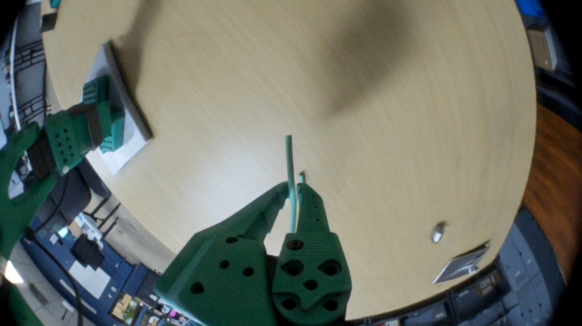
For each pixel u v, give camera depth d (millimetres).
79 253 1219
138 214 285
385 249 221
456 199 157
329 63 115
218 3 95
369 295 328
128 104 144
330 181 171
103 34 100
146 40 112
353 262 246
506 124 88
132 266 4017
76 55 109
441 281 274
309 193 99
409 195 166
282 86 131
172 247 327
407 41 91
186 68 129
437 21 72
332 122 140
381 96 121
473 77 84
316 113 139
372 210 184
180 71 131
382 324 2628
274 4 95
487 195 142
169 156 186
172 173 200
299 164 166
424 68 99
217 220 234
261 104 141
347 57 110
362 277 274
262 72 126
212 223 240
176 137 170
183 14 100
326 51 111
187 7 96
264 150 164
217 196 207
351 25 96
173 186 213
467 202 155
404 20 82
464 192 149
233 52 119
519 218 697
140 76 135
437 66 94
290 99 136
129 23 98
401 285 293
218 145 168
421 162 143
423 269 251
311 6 92
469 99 97
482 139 111
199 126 160
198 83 136
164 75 134
